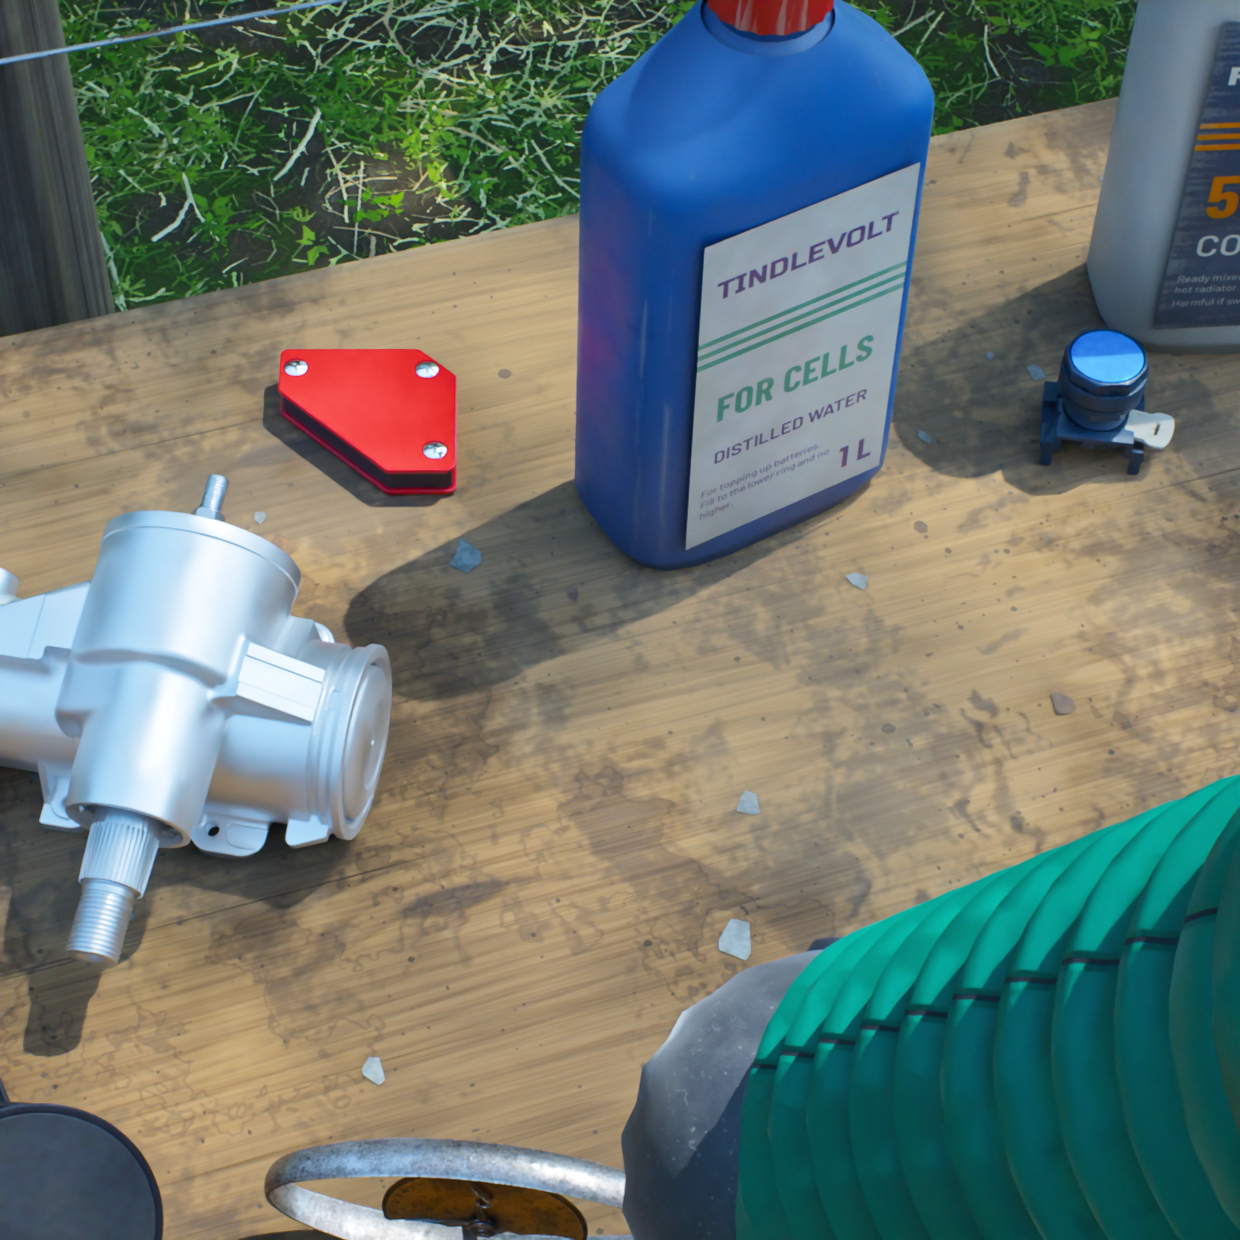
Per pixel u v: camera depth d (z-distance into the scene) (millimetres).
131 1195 770
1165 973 311
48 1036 896
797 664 994
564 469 1047
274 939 920
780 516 1019
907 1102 373
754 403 963
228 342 1082
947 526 1035
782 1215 428
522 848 944
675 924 927
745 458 982
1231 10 964
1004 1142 343
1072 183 1149
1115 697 989
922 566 1023
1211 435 1066
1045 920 348
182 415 1059
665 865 941
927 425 1065
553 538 1027
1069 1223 338
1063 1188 337
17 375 1069
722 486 986
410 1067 892
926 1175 370
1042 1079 339
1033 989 344
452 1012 905
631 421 961
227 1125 878
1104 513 1041
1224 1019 283
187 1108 881
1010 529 1035
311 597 1007
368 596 1008
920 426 1065
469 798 956
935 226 1131
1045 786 965
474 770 963
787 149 886
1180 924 313
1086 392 1027
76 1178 764
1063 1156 336
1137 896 330
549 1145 877
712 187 882
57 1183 763
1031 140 1164
